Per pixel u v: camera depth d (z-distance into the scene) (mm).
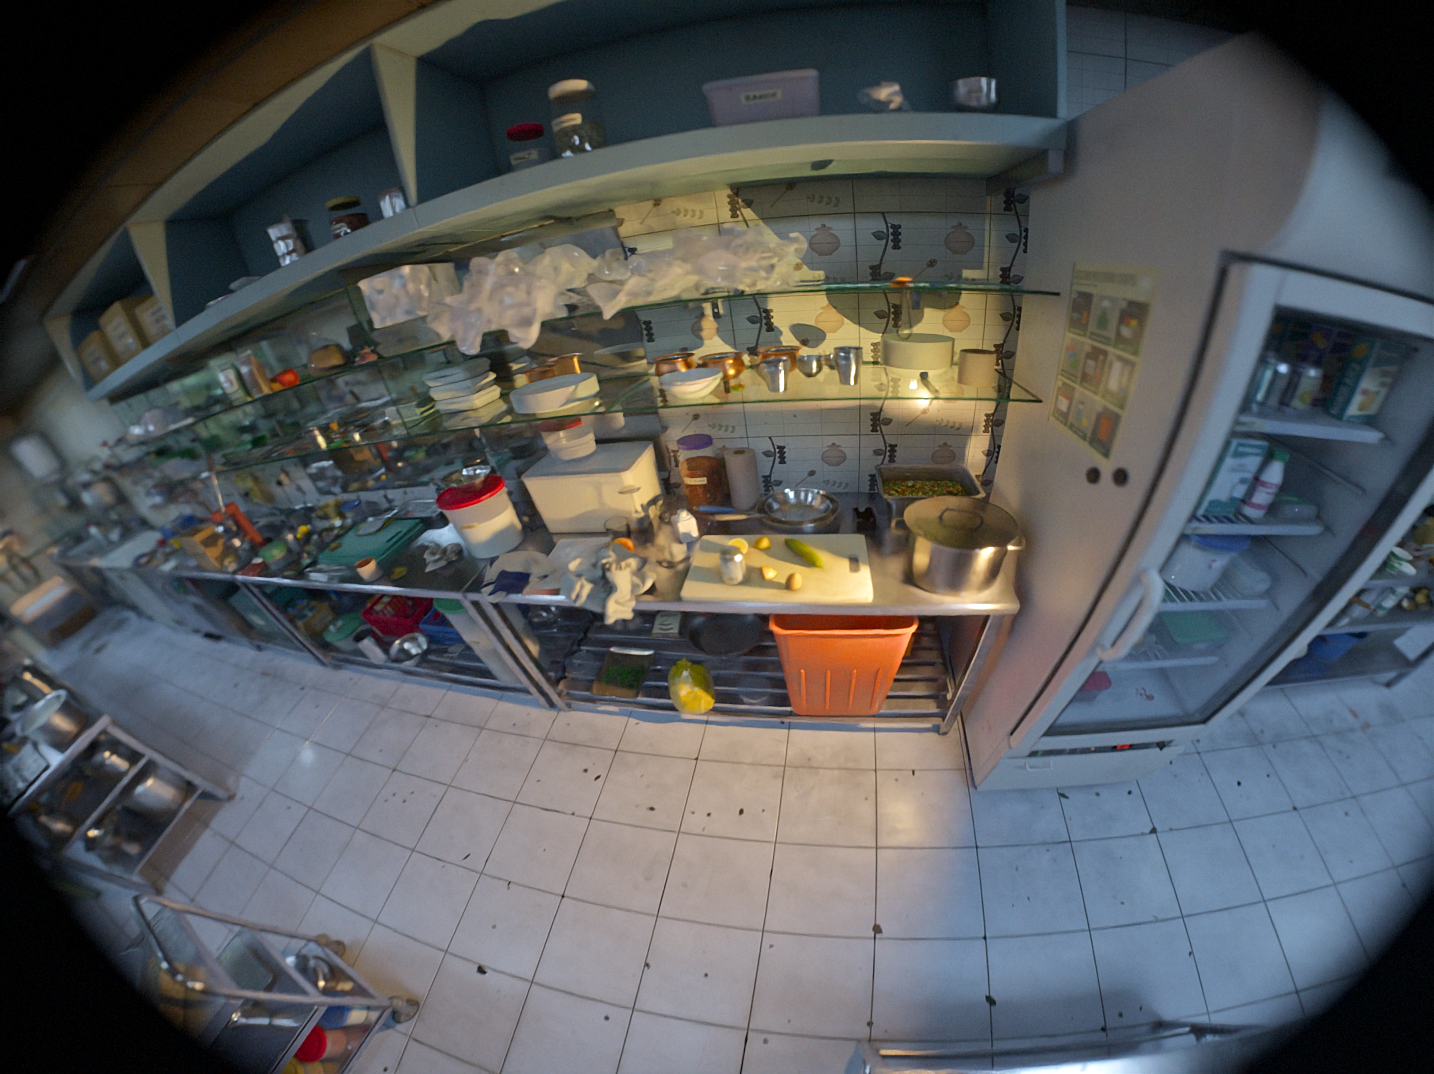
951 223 1060
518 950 1064
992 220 1030
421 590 1438
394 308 1016
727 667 1932
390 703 2007
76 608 2698
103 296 1178
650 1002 937
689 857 1354
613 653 2050
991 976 898
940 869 1219
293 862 1244
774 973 1000
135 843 1031
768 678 2021
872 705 1578
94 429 2062
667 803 1540
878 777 1550
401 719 1919
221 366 1235
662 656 2194
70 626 2775
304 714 1937
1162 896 959
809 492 1639
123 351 1212
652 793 1579
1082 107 753
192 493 2358
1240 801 1131
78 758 1000
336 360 1345
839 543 1402
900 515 1458
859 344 1359
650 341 1436
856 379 1143
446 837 1411
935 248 1118
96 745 1009
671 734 1808
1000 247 1078
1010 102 706
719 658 1948
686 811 1508
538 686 1848
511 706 1978
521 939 1097
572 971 1015
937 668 1797
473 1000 907
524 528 1725
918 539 1140
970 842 1280
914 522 1168
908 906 1132
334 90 654
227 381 1256
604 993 958
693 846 1388
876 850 1313
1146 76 644
